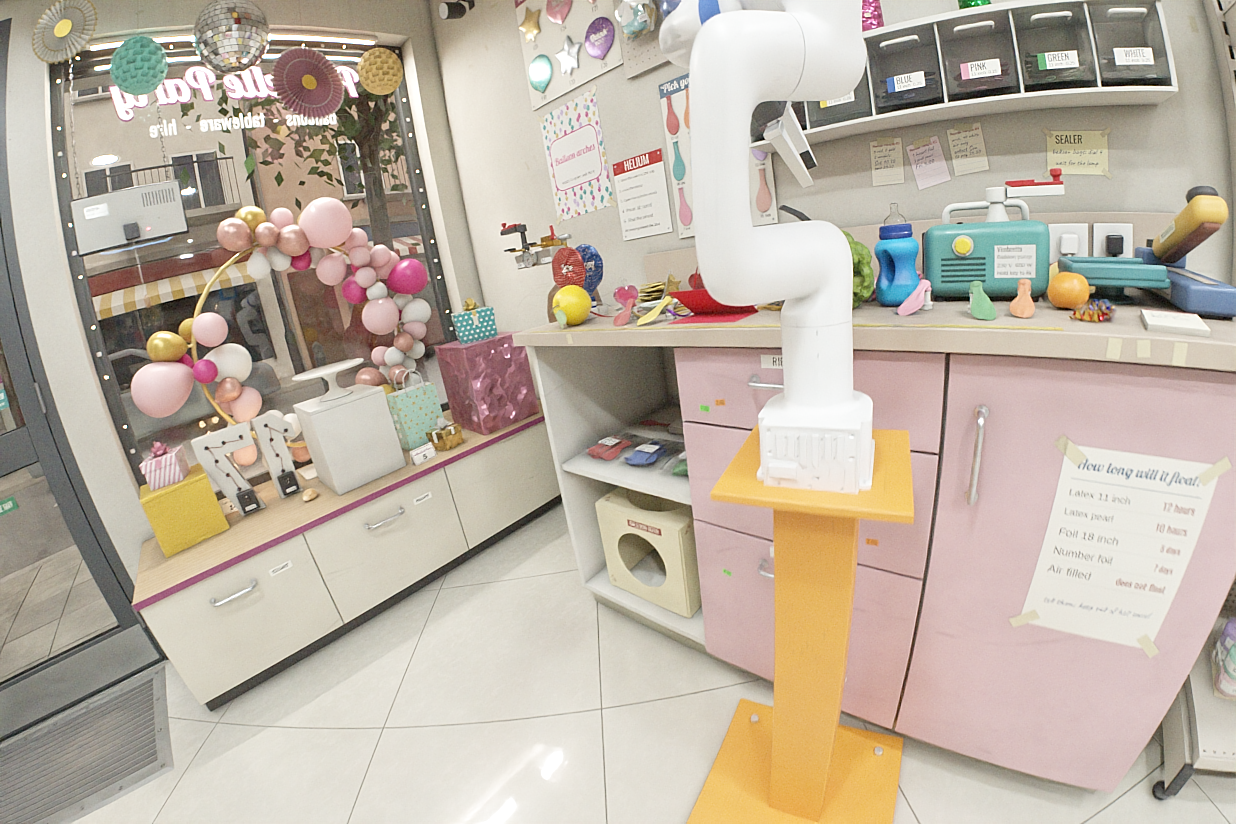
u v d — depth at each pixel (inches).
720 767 34.12
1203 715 17.60
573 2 53.54
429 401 72.12
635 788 33.96
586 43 54.42
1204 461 14.06
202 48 39.74
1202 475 14.20
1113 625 18.50
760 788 31.64
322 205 58.50
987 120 31.54
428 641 54.39
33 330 38.22
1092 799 21.27
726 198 15.60
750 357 30.02
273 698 46.00
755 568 35.40
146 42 37.50
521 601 59.87
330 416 55.56
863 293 28.09
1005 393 20.47
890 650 29.21
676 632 48.77
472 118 74.75
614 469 47.30
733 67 13.46
